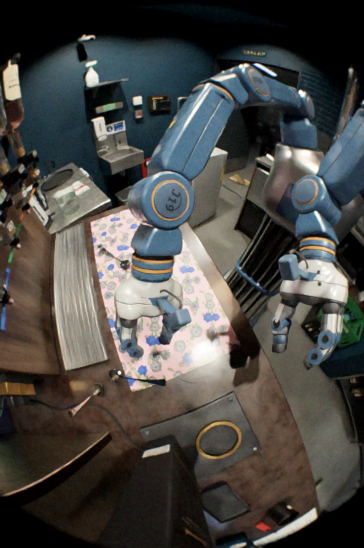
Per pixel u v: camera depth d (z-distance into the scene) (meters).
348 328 0.883
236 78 0.129
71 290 0.442
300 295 0.189
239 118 1.758
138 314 0.226
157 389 0.335
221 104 0.151
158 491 0.085
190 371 0.357
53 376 0.314
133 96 0.962
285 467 0.197
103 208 0.812
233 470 0.221
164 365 0.361
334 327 0.141
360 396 0.803
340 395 0.980
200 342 0.388
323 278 0.165
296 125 0.290
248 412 0.303
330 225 0.184
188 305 0.432
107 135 1.184
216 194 1.758
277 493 0.139
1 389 0.154
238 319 0.416
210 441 0.260
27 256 0.352
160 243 0.199
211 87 0.132
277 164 0.403
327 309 0.151
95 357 0.349
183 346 0.383
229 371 0.355
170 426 0.281
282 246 0.628
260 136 3.992
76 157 1.168
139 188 0.173
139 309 0.225
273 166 0.426
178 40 0.436
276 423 0.279
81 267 0.479
